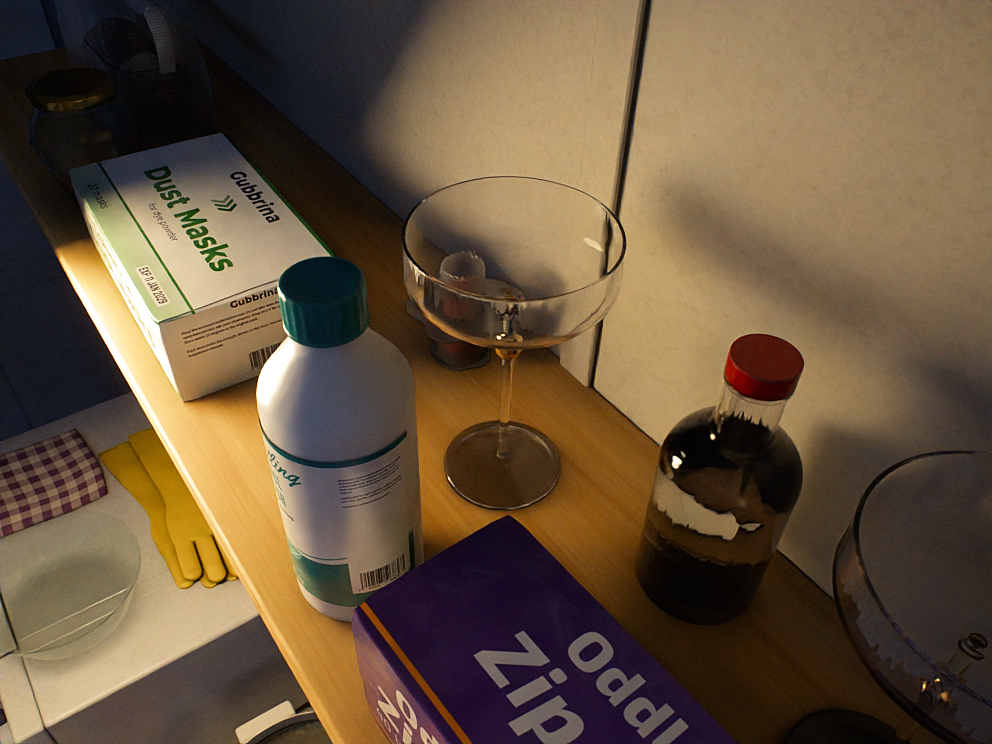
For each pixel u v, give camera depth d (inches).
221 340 20.39
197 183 23.74
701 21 14.46
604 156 17.65
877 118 12.48
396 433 13.52
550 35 17.88
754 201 15.02
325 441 12.91
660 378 19.31
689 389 18.59
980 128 11.32
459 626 12.89
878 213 13.07
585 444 20.27
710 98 14.95
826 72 12.88
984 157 11.42
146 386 21.39
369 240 26.45
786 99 13.66
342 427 12.85
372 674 13.62
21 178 28.70
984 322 12.32
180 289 20.14
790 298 15.20
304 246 21.60
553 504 18.91
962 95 11.35
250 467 19.49
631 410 20.78
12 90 33.65
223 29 34.77
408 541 15.59
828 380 15.20
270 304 20.57
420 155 24.77
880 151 12.64
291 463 13.42
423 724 12.22
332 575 15.34
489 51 19.92
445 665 12.42
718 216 15.88
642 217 17.68
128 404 48.58
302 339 12.41
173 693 38.57
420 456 19.87
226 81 34.74
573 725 11.81
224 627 38.30
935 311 12.91
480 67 20.48
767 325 15.92
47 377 87.73
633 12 15.42
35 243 79.01
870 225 13.27
